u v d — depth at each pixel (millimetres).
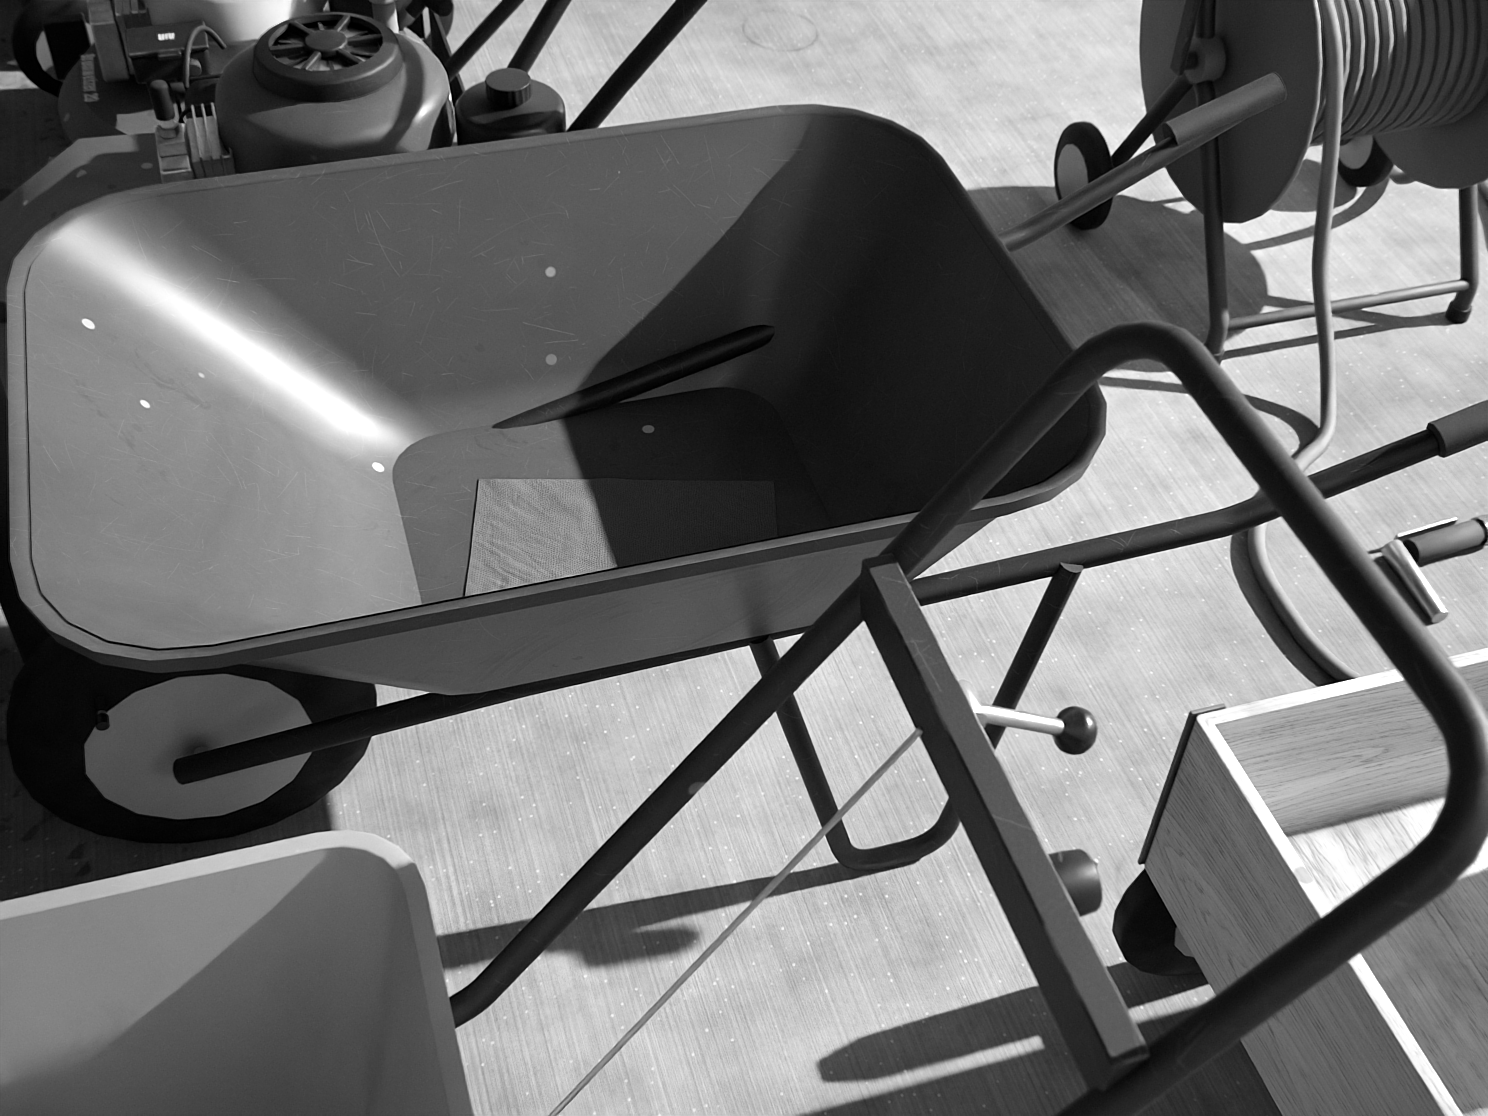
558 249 1701
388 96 1858
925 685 917
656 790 1083
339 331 1667
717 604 1395
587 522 1632
